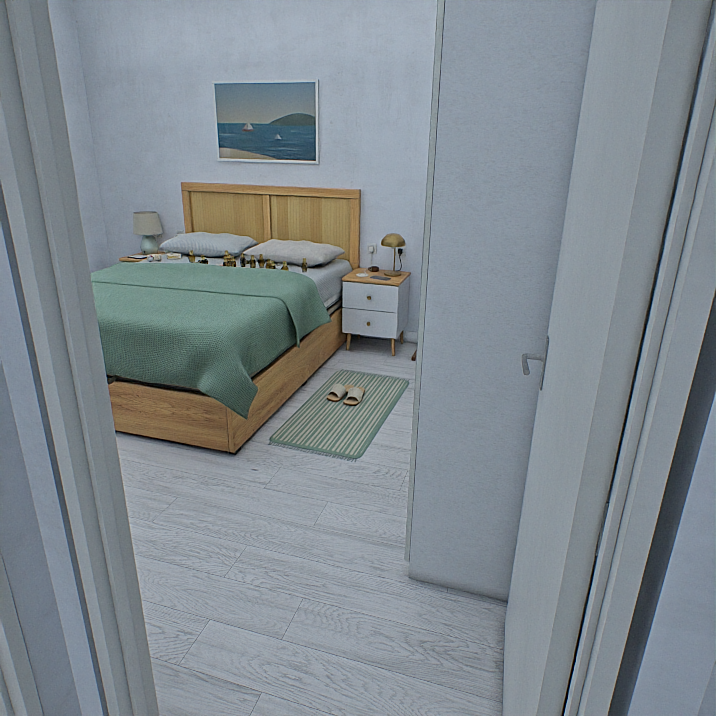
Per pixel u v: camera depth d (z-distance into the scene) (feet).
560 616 2.869
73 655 3.754
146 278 12.057
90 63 15.371
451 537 6.614
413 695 5.523
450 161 5.198
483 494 6.288
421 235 14.238
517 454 5.997
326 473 9.185
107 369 9.750
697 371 2.194
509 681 4.988
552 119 4.832
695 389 2.191
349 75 13.455
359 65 13.311
